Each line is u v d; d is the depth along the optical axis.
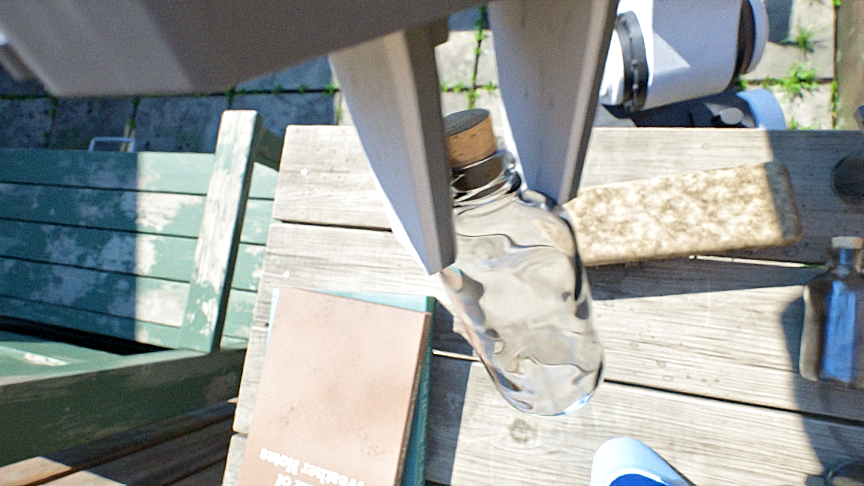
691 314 0.320
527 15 0.087
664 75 0.549
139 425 0.530
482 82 1.267
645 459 0.260
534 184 0.116
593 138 0.359
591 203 0.309
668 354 0.320
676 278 0.326
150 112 1.613
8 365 0.628
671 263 0.329
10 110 1.841
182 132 1.555
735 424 0.302
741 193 0.284
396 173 0.083
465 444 0.349
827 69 1.028
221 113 1.518
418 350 0.327
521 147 0.112
